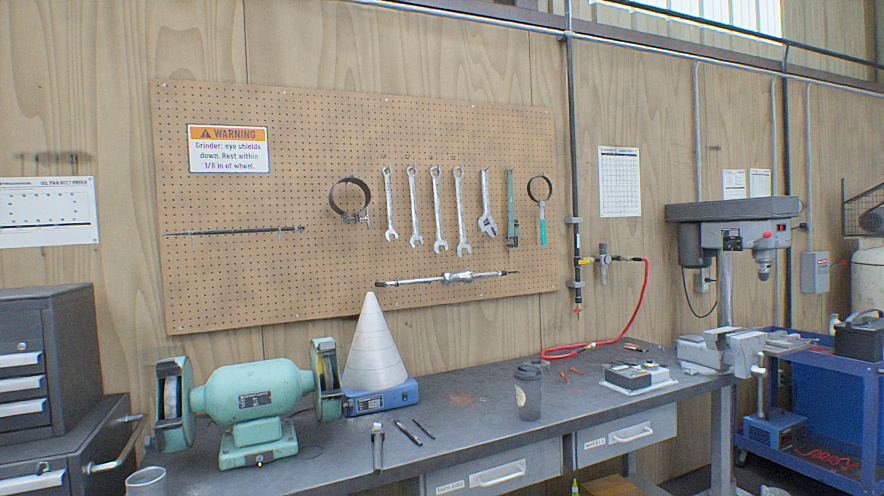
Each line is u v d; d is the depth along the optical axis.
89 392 1.265
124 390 1.436
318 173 1.651
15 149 1.308
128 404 1.390
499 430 1.302
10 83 1.298
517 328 2.046
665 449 2.461
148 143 1.451
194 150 1.484
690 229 2.258
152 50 1.449
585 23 2.173
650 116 2.360
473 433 1.291
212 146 1.506
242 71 1.562
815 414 2.669
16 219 1.312
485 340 1.980
